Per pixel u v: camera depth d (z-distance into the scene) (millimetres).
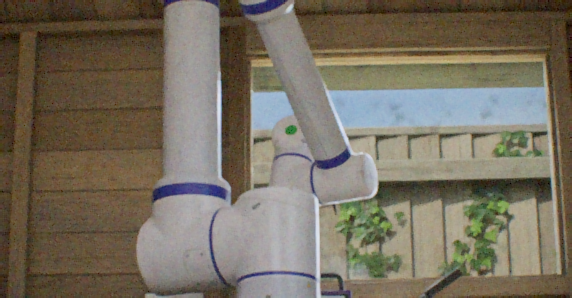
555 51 3950
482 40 3966
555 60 3942
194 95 3074
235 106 3923
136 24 4009
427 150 4744
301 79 3264
